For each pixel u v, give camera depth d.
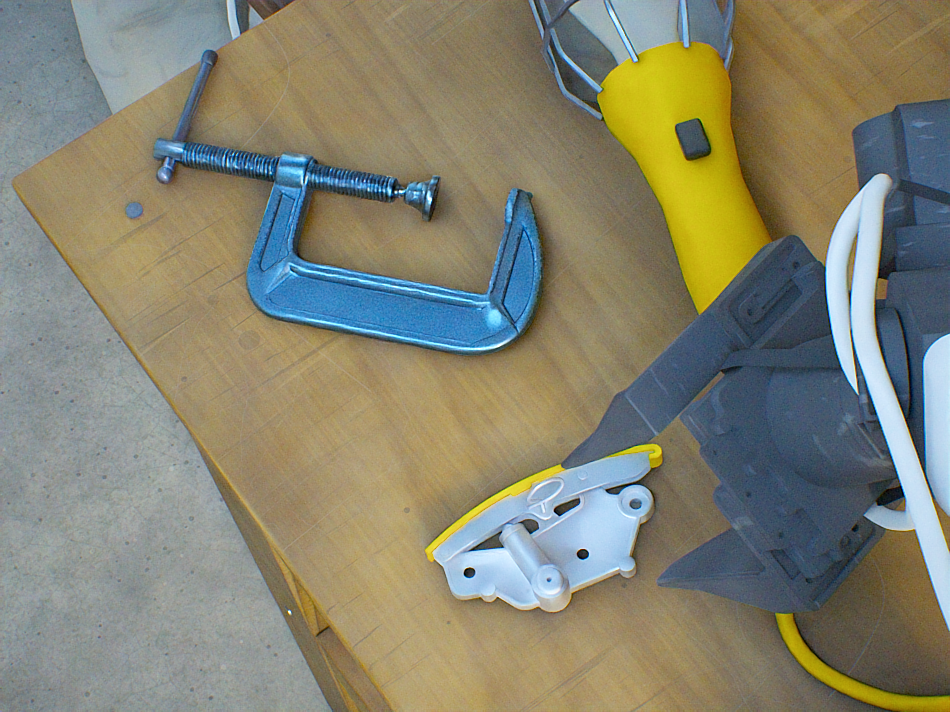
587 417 0.979
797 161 1.027
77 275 1.041
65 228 1.050
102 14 1.848
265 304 1.013
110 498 1.971
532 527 0.959
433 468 0.976
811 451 0.793
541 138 1.046
